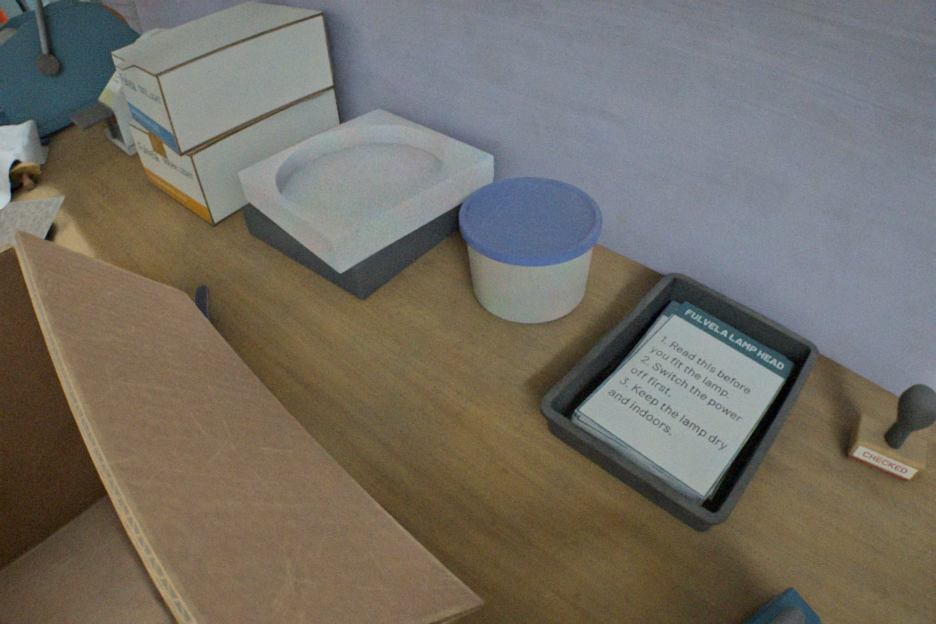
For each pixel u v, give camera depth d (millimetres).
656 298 449
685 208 456
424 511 351
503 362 441
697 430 364
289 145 629
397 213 484
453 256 537
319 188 550
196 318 305
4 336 250
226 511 158
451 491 362
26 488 293
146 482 143
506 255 416
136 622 281
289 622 128
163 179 633
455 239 556
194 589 117
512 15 457
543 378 428
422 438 392
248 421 228
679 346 420
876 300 372
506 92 514
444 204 523
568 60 449
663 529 335
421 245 530
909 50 268
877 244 350
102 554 312
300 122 626
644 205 484
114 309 236
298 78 585
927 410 298
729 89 370
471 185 537
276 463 209
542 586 313
